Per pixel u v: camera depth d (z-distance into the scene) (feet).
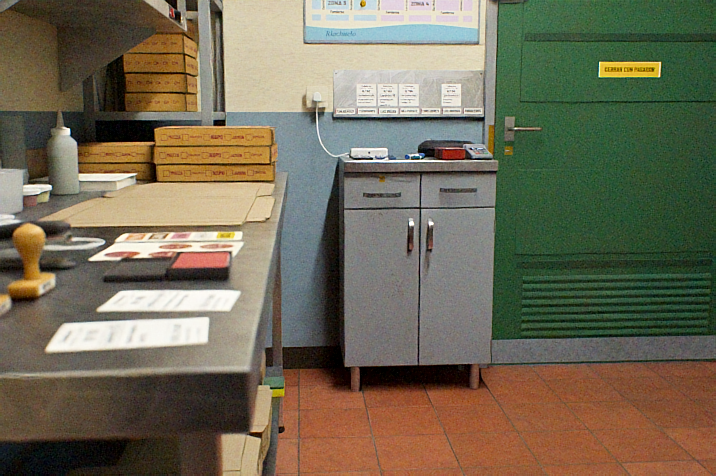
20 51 6.657
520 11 10.071
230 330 2.249
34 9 6.360
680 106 10.425
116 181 6.363
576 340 10.860
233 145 7.121
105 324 2.304
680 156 10.538
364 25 10.077
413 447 8.258
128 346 2.086
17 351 2.054
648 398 9.676
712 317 10.952
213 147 7.084
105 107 9.214
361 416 9.102
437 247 9.496
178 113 8.367
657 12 10.186
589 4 10.106
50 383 1.886
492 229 9.508
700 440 8.441
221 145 7.112
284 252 10.513
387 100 10.238
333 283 10.631
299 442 8.402
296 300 10.633
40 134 7.137
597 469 7.751
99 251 3.541
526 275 10.659
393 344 9.658
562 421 8.953
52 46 7.520
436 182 9.363
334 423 8.896
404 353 9.688
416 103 10.267
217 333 2.218
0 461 6.115
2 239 3.140
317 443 8.359
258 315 2.422
